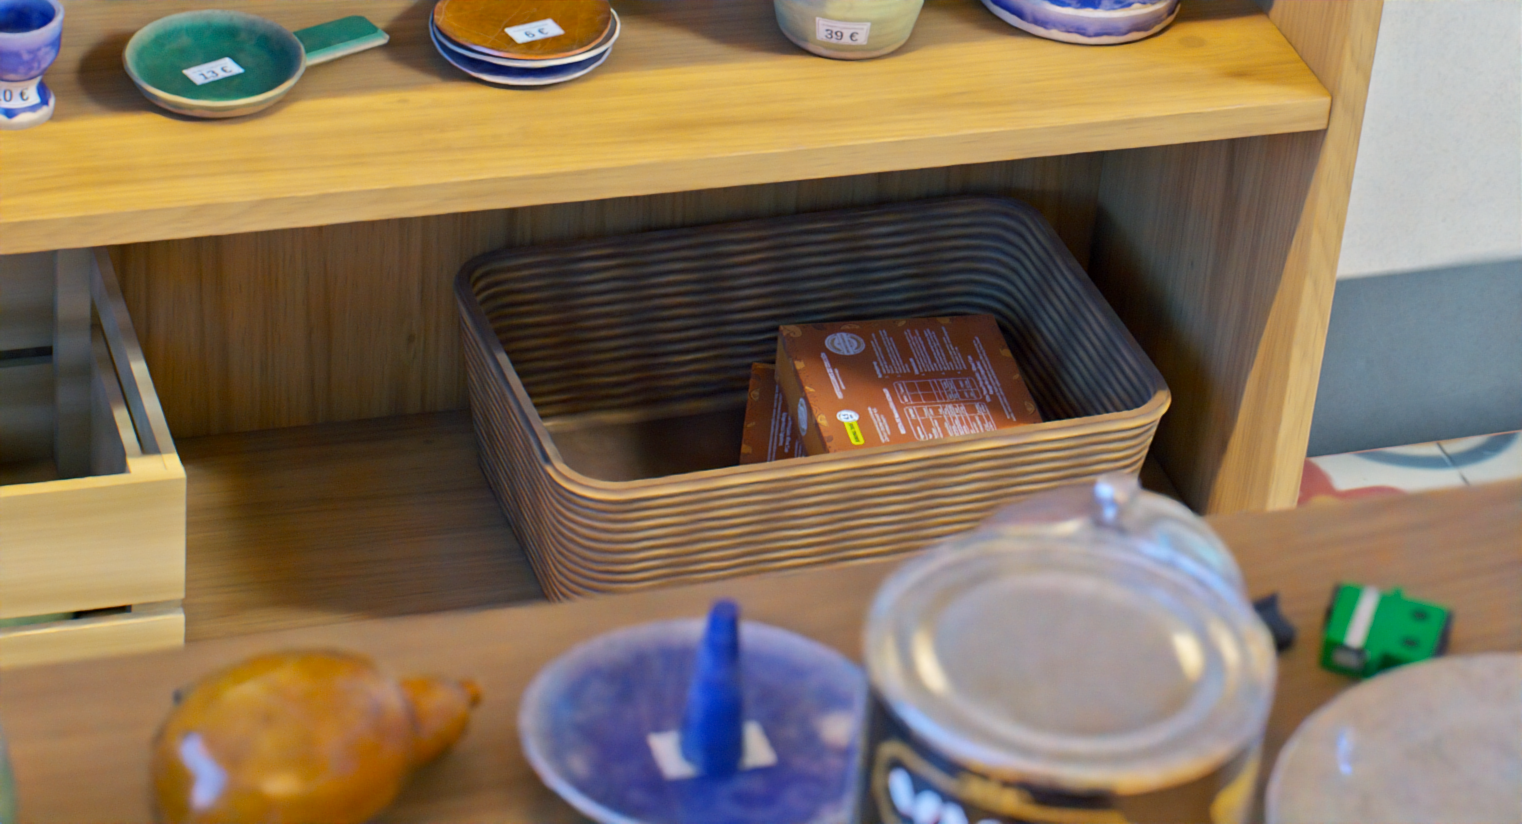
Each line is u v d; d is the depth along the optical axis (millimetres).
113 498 2203
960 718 914
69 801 1022
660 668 1087
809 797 1053
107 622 2242
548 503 2359
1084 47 2370
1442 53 2735
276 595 2397
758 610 1125
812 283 2597
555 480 2331
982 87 2319
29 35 2133
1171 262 2580
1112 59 2362
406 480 2507
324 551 2438
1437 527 1195
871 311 2622
